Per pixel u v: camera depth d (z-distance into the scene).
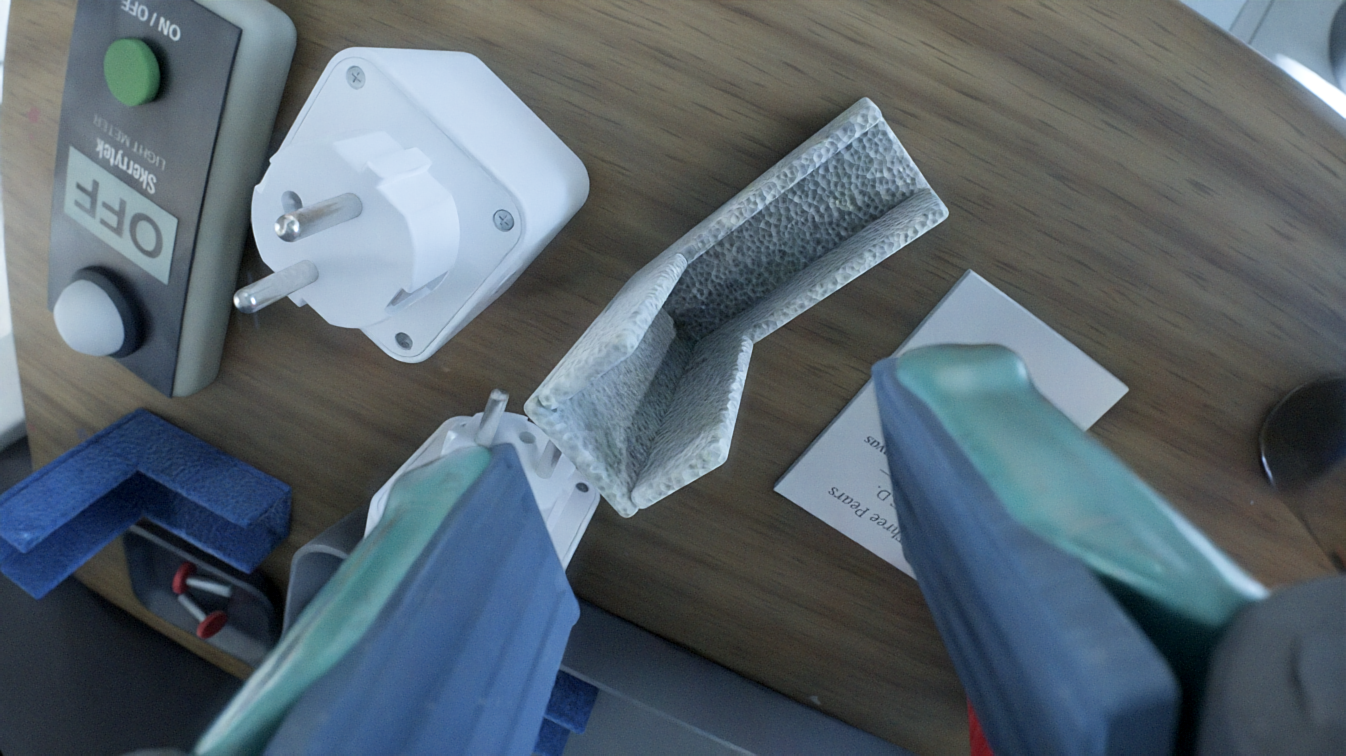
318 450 0.237
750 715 0.223
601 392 0.133
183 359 0.205
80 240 0.191
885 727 0.241
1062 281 0.161
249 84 0.162
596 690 0.247
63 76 0.192
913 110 0.152
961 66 0.146
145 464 0.228
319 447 0.237
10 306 0.245
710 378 0.145
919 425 0.053
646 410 0.143
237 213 0.187
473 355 0.206
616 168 0.172
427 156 0.133
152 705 0.302
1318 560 0.177
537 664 0.066
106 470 0.219
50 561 0.205
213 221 0.181
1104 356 0.167
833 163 0.156
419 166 0.129
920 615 0.215
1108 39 0.136
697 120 0.163
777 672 0.239
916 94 0.150
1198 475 0.175
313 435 0.235
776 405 0.192
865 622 0.221
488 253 0.139
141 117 0.167
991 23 0.140
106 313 0.189
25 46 0.190
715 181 0.168
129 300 0.194
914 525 0.062
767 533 0.212
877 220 0.157
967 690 0.052
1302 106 0.132
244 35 0.154
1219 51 0.132
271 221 0.127
